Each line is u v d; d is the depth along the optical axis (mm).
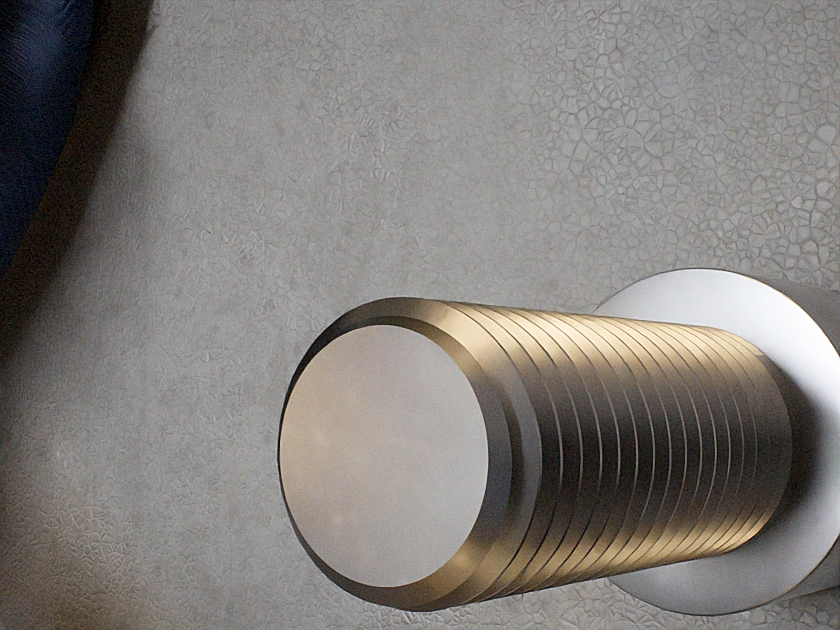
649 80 155
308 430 96
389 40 175
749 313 126
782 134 146
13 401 213
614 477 97
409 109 173
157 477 195
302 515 96
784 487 121
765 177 147
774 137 147
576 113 160
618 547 102
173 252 195
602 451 97
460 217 168
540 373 92
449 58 170
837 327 126
